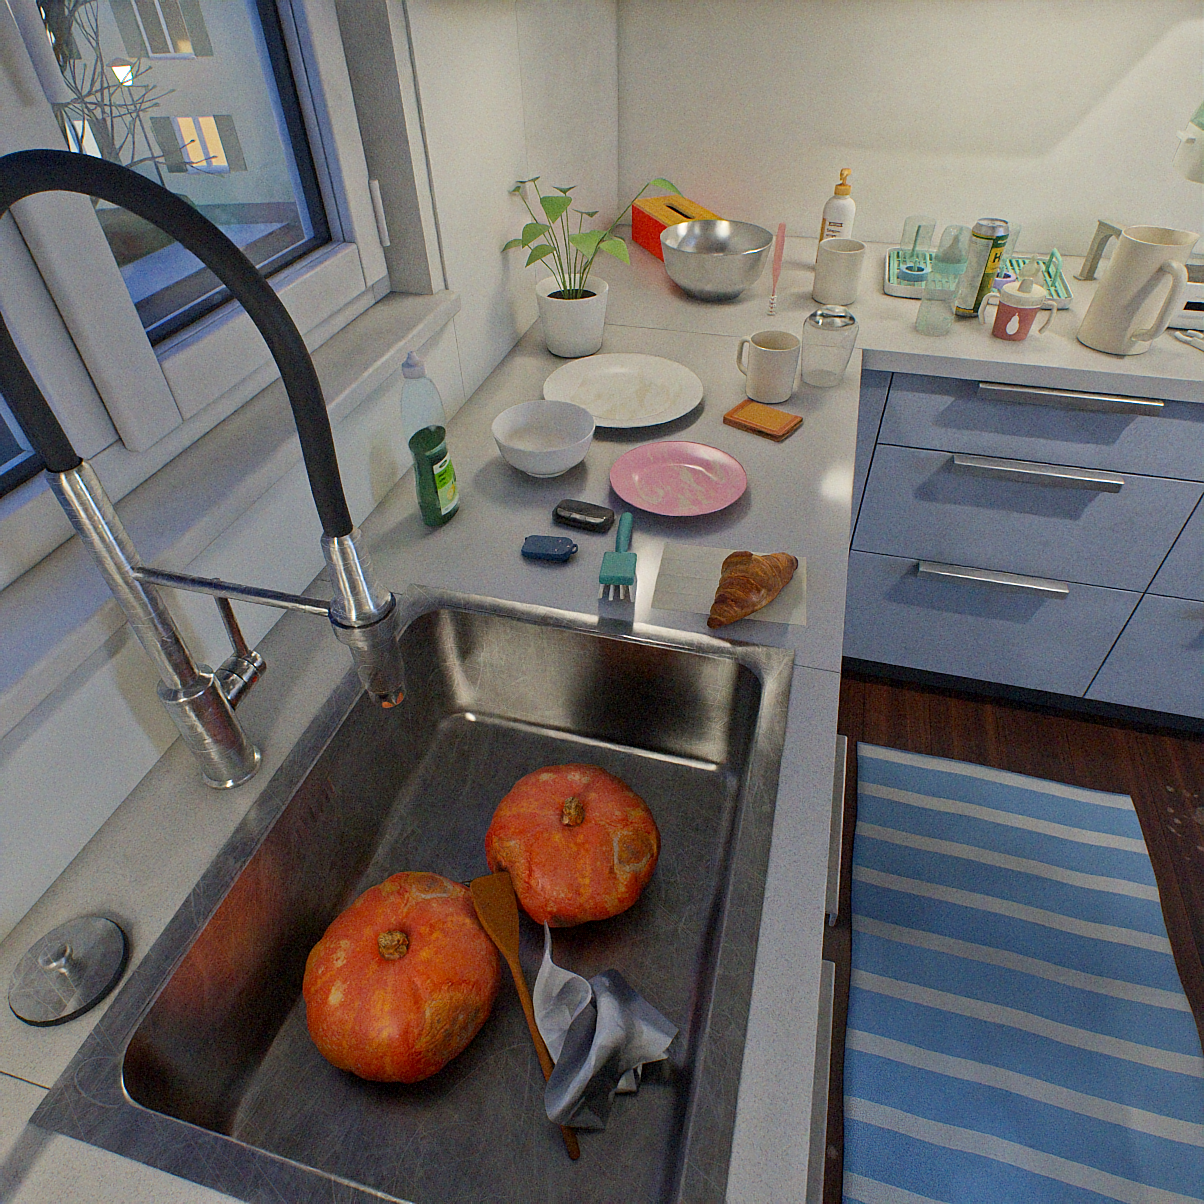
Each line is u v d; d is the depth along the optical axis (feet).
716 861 2.839
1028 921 5.067
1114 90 5.194
